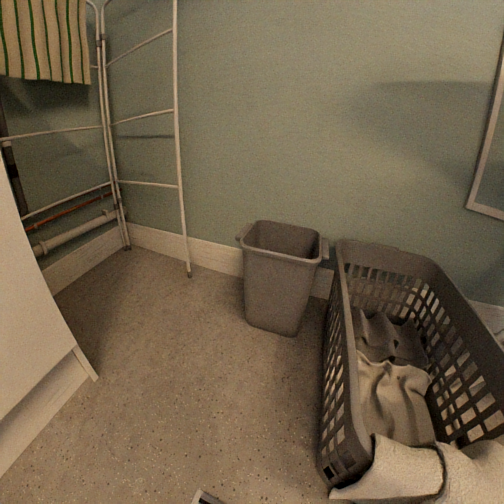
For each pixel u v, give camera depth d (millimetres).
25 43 334
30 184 527
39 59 387
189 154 757
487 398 335
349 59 449
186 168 786
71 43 474
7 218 206
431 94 394
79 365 405
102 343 533
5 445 199
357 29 405
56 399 330
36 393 282
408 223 561
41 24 352
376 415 381
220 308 723
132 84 712
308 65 498
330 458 259
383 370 447
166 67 638
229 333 630
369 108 485
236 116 638
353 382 230
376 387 423
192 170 780
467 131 381
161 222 956
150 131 776
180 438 357
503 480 84
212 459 329
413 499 147
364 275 690
